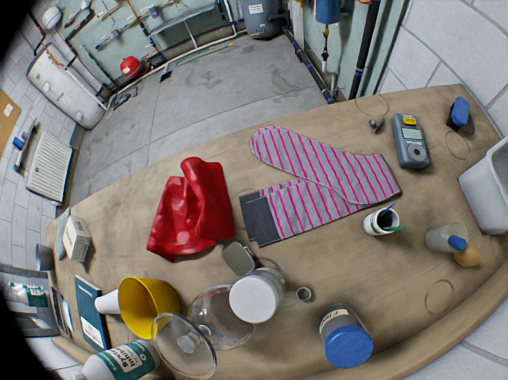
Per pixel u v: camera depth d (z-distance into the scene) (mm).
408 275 250
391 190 294
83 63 1139
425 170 315
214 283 255
